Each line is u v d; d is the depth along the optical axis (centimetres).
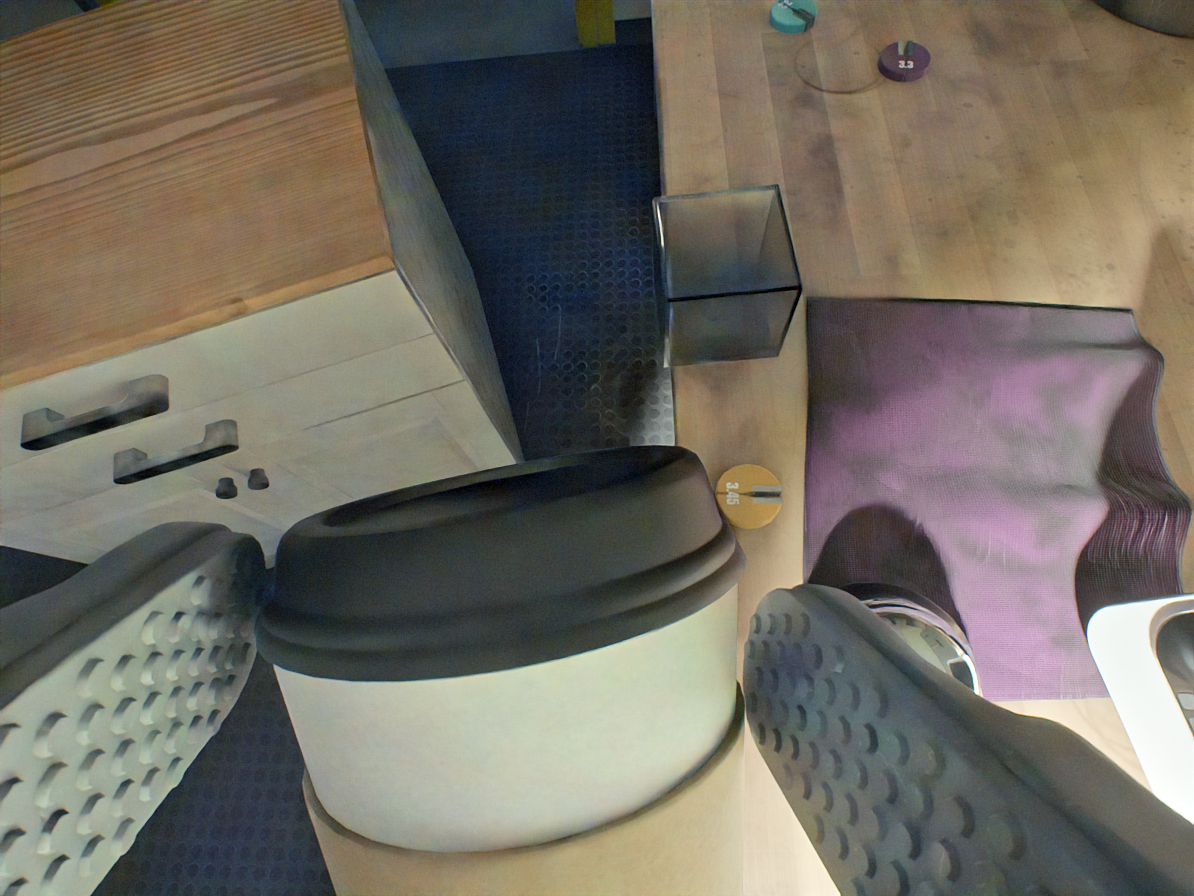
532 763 5.9
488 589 5.9
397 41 196.7
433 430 97.9
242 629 7.6
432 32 196.6
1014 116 46.3
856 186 45.3
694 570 6.7
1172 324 38.8
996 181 44.3
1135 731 29.6
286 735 120.7
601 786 6.2
